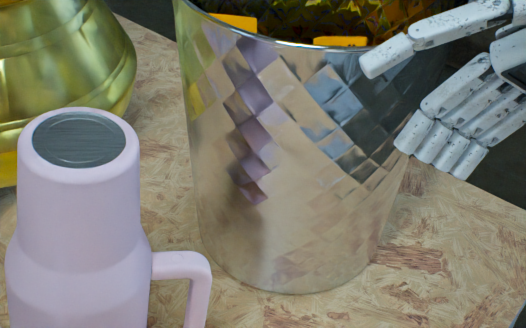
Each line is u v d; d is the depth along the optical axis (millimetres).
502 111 497
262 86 521
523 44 439
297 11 721
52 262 462
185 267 534
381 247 745
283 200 596
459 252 747
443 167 519
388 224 771
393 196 660
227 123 565
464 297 701
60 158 434
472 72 466
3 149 657
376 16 698
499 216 792
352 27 718
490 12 403
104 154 443
